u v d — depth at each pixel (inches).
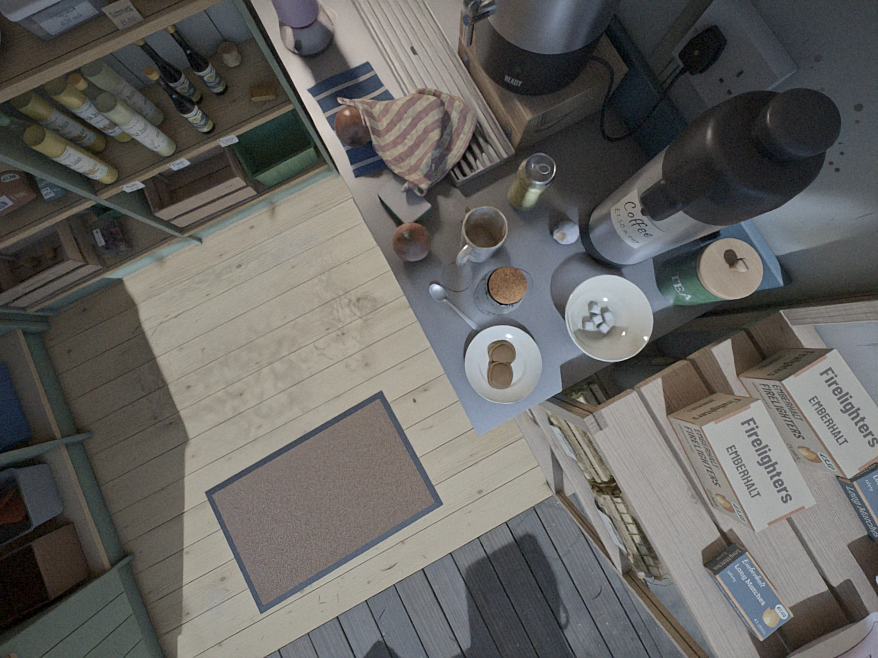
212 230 61.57
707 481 19.44
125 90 38.24
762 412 18.00
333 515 56.32
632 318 23.32
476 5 17.58
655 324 24.48
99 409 58.86
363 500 56.56
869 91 14.72
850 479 19.55
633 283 22.52
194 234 60.14
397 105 24.46
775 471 17.65
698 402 20.57
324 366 59.40
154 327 60.46
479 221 23.96
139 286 61.36
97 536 52.52
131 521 56.66
